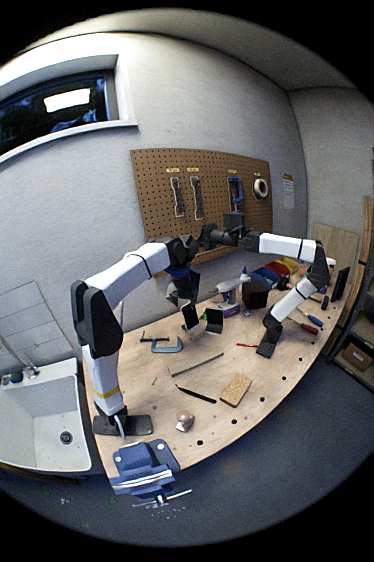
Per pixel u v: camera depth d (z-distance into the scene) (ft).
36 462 0.899
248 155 2.456
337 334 3.221
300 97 1.746
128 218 2.079
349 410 1.469
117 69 1.070
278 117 2.357
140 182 1.894
